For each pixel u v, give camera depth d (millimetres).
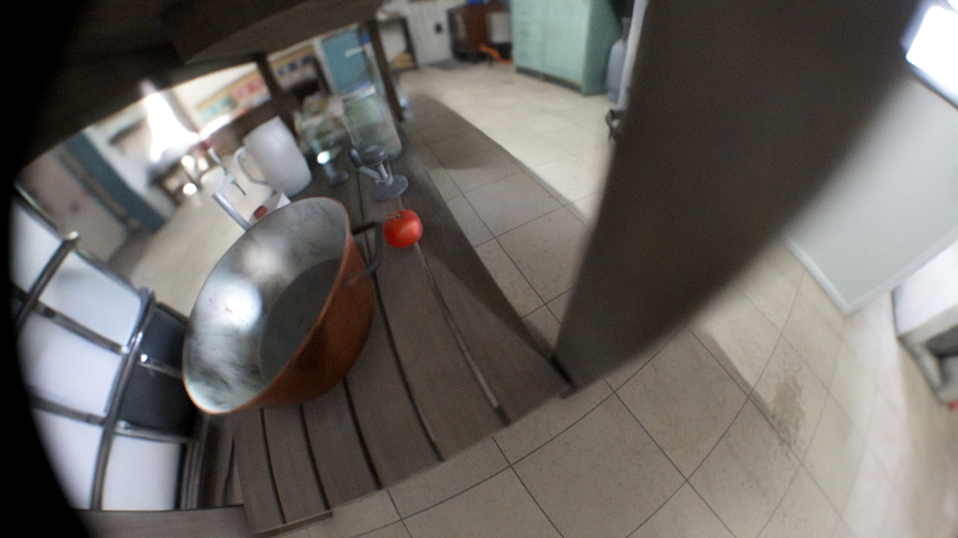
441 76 2125
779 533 193
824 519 170
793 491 241
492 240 671
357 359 276
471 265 377
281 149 429
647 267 84
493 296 345
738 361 451
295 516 131
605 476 336
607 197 86
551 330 518
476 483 328
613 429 390
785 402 372
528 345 302
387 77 1037
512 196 788
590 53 1265
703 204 54
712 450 341
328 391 237
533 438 383
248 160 1312
